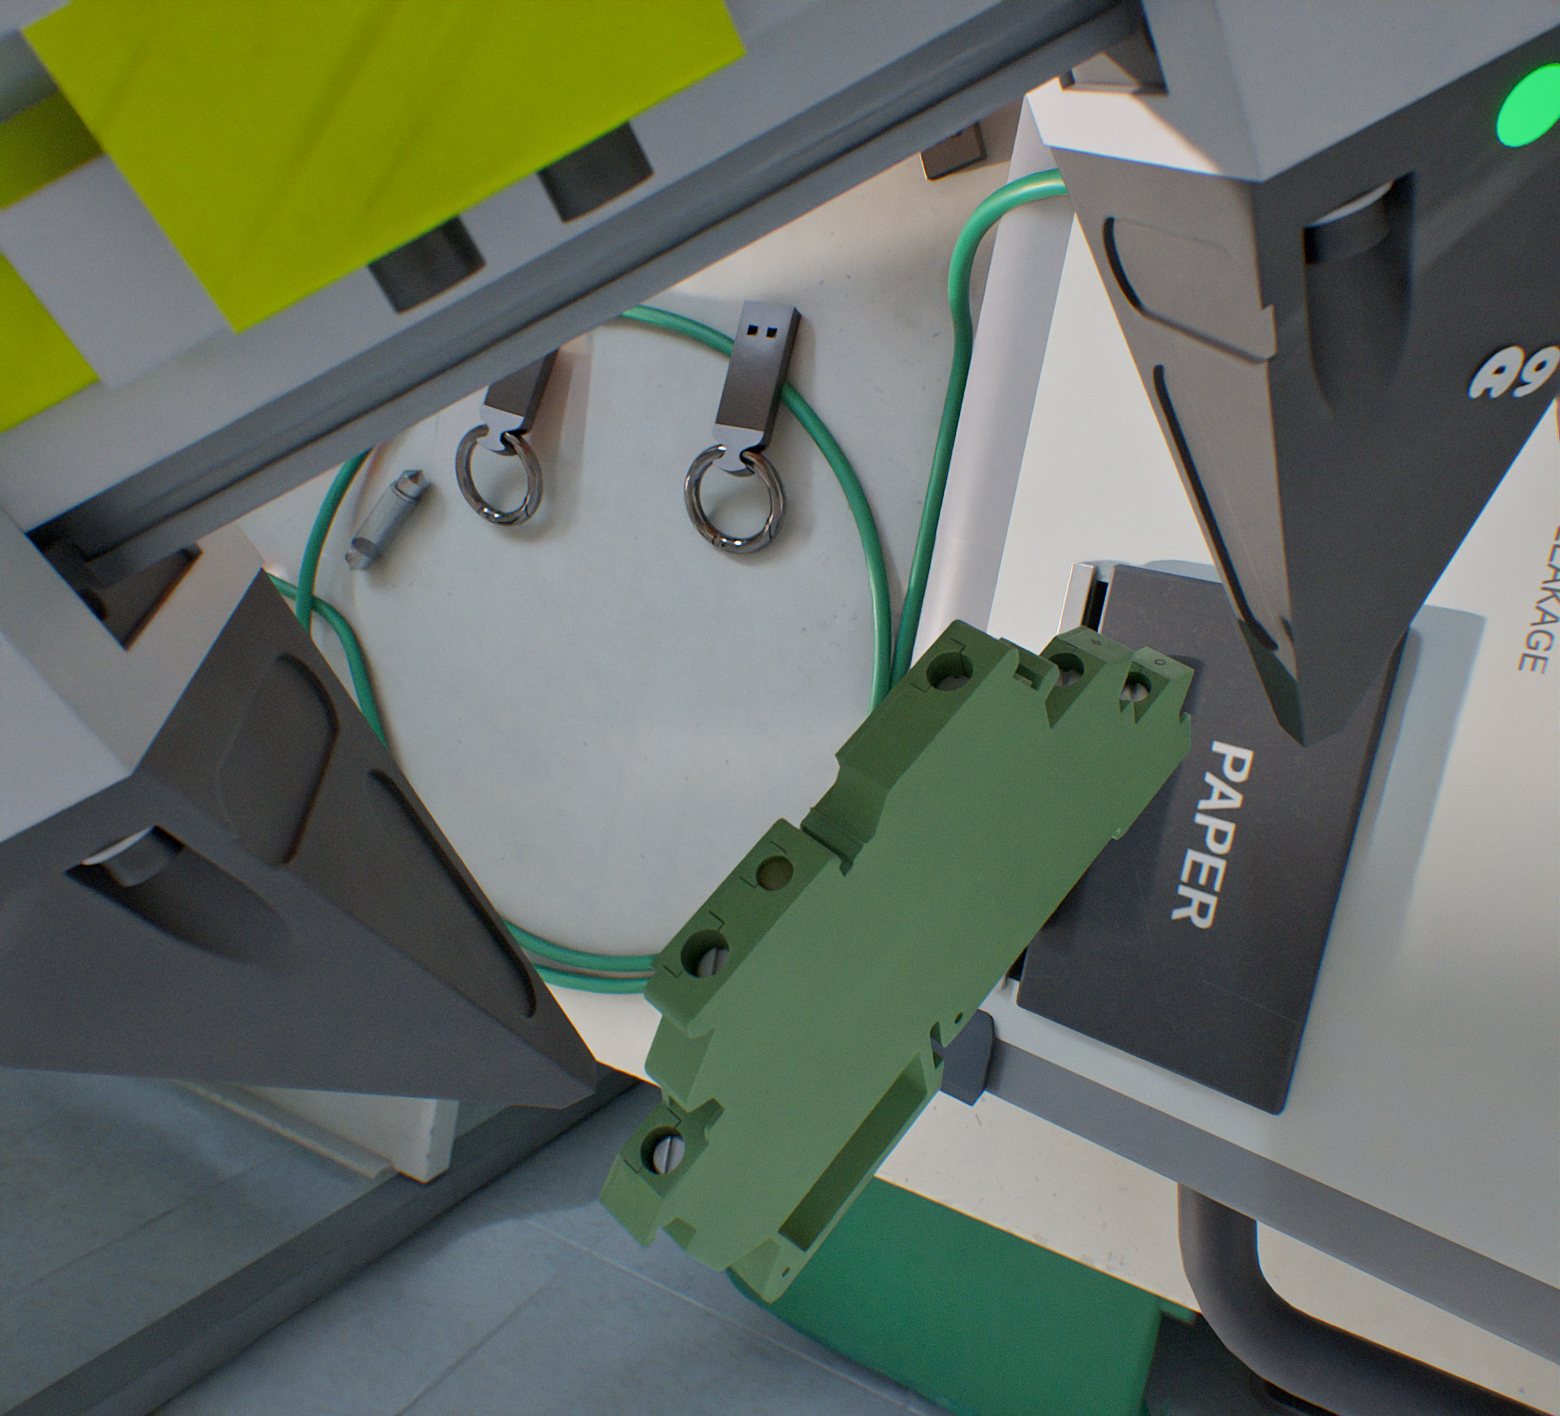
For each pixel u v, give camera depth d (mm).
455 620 320
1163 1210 255
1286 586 108
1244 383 95
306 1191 944
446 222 64
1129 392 181
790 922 102
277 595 117
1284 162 77
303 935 101
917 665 110
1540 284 92
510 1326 842
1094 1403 733
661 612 295
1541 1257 154
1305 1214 170
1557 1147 153
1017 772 122
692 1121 111
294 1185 949
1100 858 182
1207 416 106
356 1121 926
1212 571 175
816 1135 127
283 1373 769
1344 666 118
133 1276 827
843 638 276
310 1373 772
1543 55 78
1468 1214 159
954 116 87
